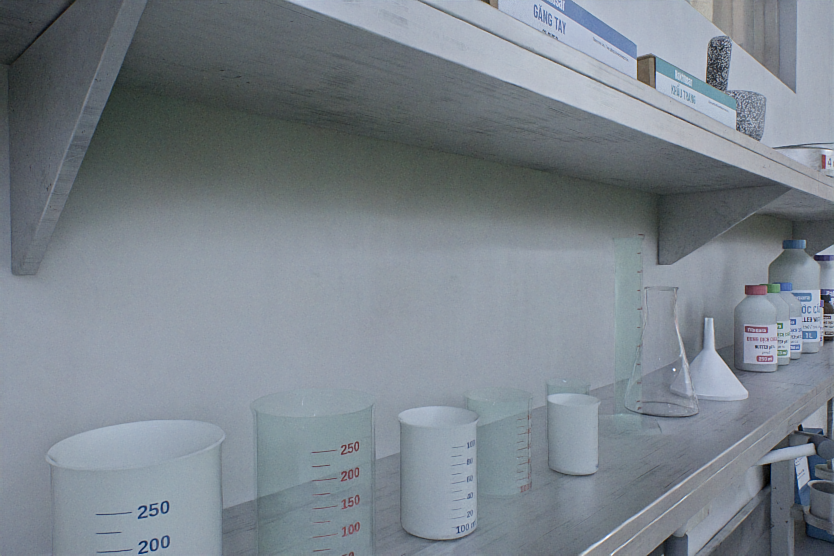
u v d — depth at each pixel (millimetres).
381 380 539
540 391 729
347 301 509
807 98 1748
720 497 1222
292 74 347
